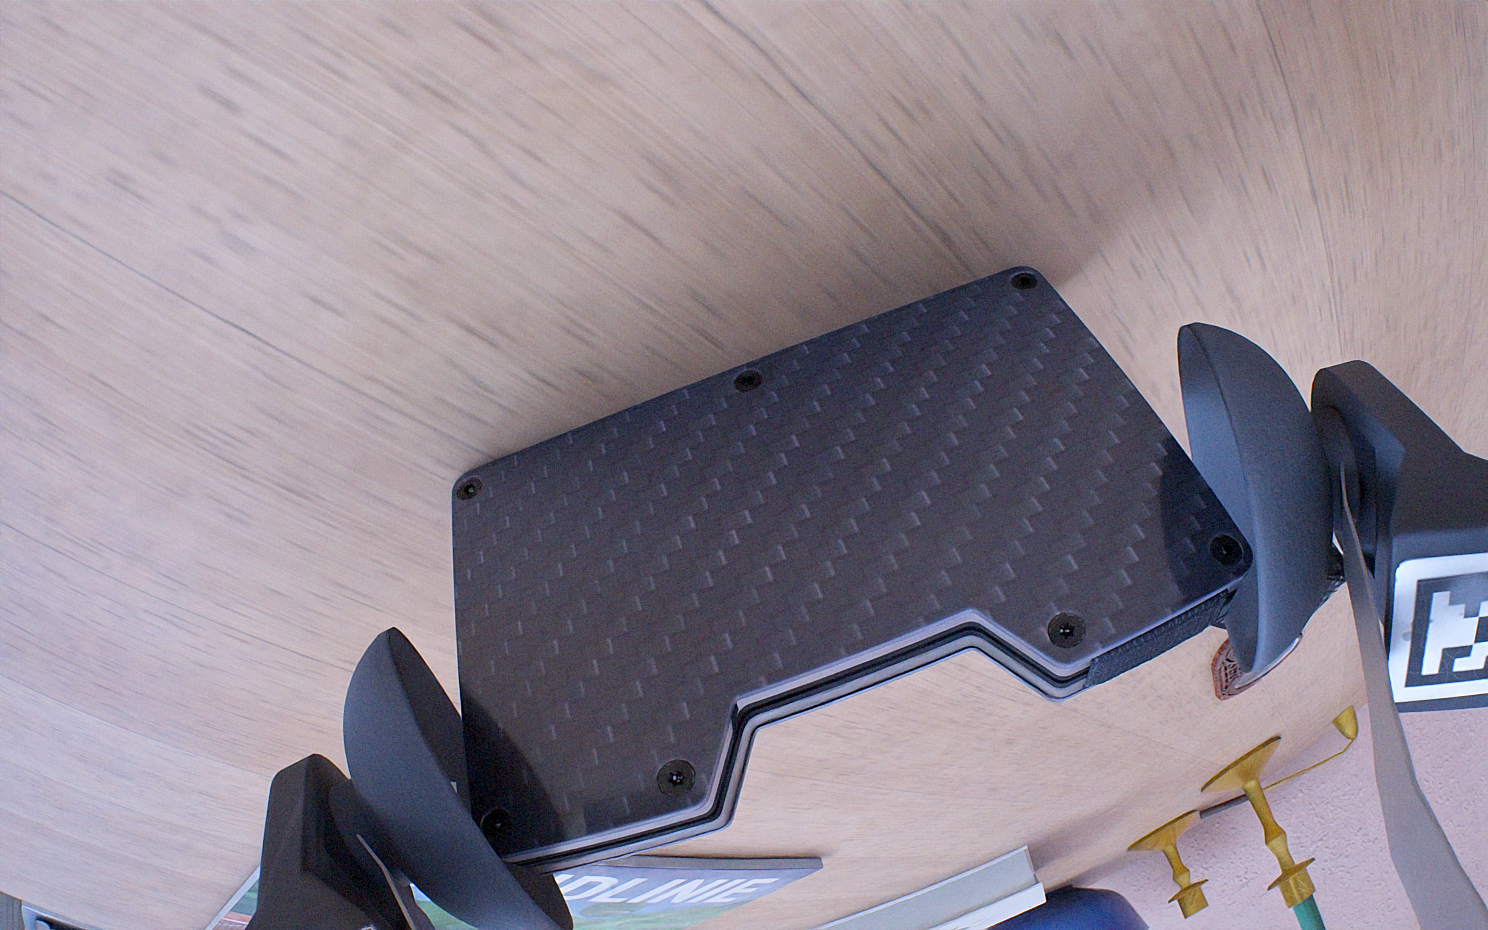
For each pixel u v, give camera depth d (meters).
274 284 0.080
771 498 0.092
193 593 0.111
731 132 0.083
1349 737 0.653
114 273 0.071
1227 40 0.084
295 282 0.081
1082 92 0.087
